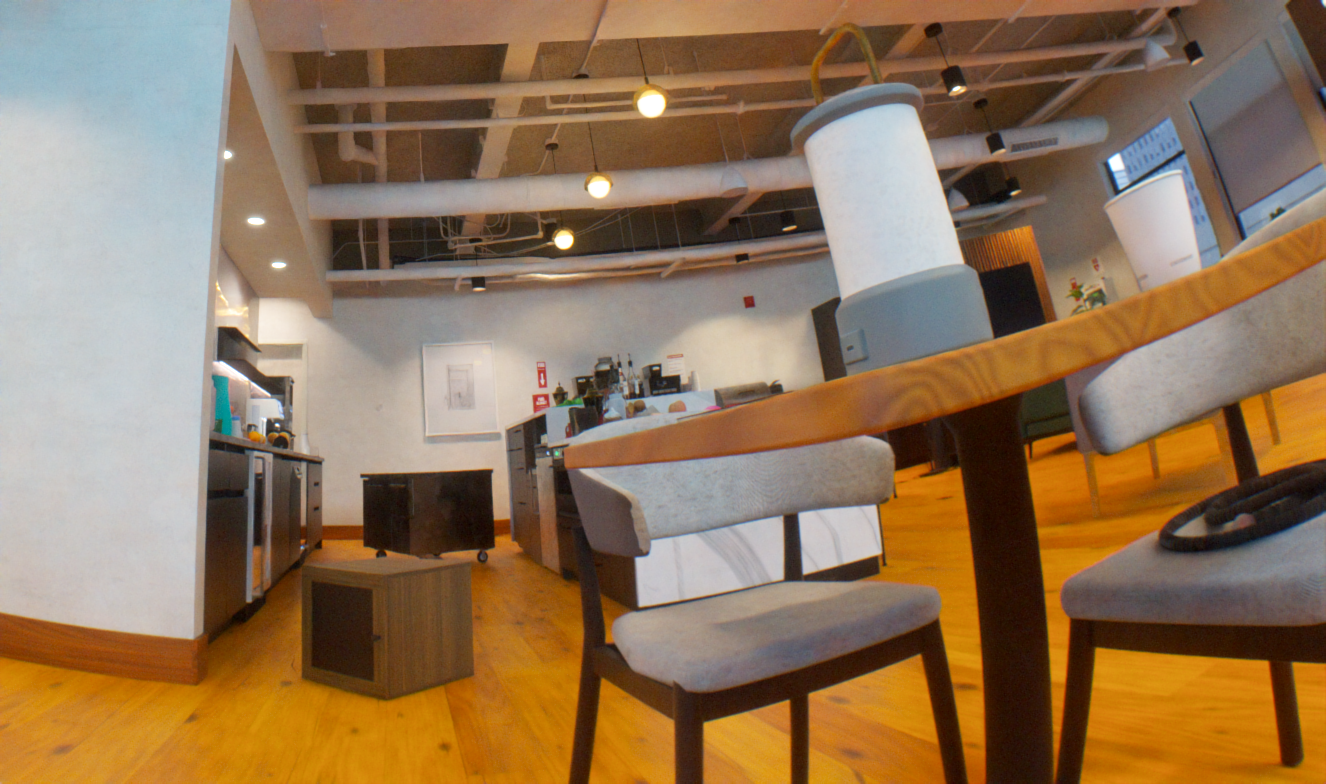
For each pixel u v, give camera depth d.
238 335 5.915
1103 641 0.428
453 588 2.097
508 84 5.127
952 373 0.261
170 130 2.985
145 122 3.009
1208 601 0.301
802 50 5.655
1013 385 0.252
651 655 0.741
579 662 1.996
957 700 0.950
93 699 1.601
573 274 7.999
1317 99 3.633
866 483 0.888
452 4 3.843
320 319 8.416
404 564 2.195
